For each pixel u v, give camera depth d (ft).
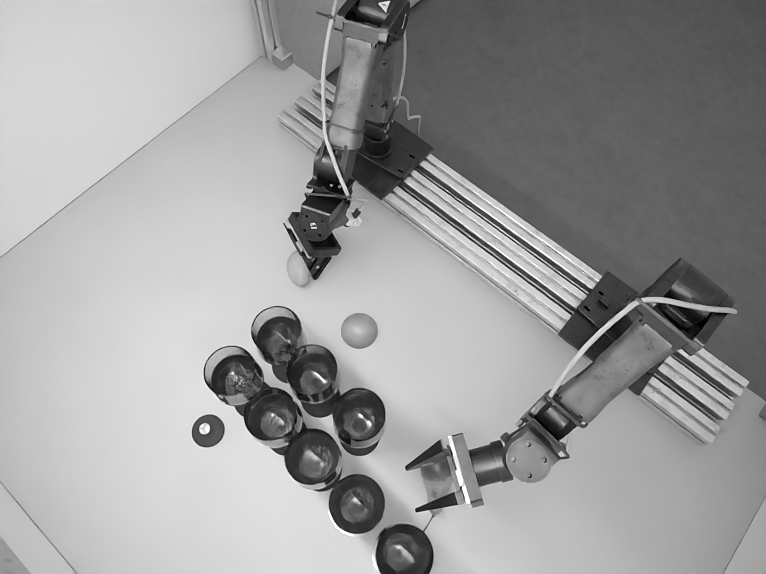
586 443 3.438
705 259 7.015
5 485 3.267
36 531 3.125
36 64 3.184
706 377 3.567
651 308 2.207
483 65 8.227
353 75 2.851
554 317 3.625
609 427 3.480
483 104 7.931
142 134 4.168
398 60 8.229
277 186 4.135
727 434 3.477
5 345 3.606
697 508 3.299
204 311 3.730
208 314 3.722
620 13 8.732
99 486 3.277
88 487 3.274
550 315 3.630
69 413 3.442
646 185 7.442
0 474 3.290
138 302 3.745
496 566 3.154
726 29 8.651
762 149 7.730
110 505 3.237
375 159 4.021
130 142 4.125
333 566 3.137
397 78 8.089
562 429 2.606
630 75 8.217
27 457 3.333
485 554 3.178
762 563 2.928
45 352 3.594
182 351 3.617
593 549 3.200
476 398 3.536
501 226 3.927
